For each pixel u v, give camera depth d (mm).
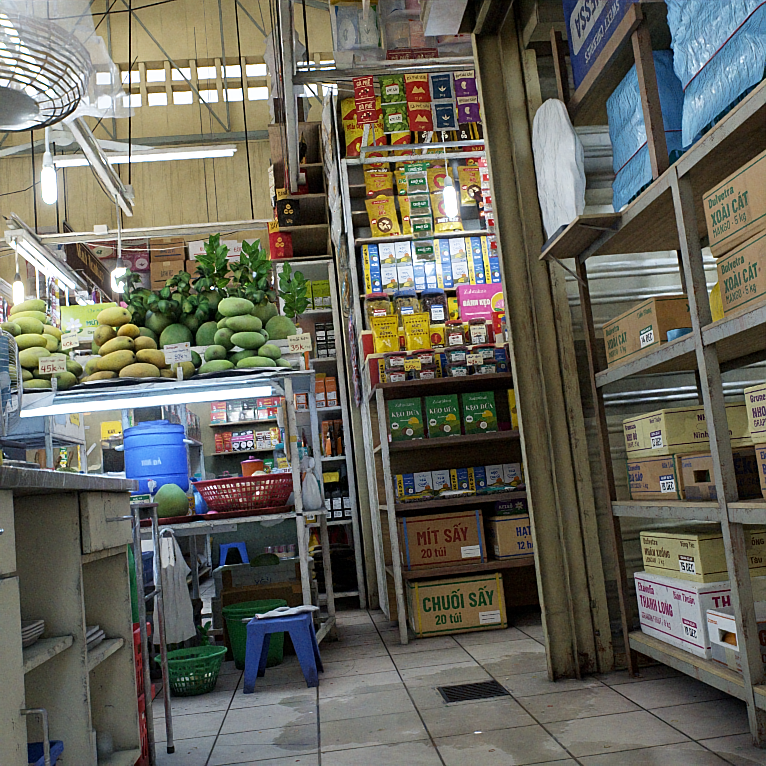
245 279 4200
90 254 7260
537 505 2800
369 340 4308
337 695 2810
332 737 2323
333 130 4758
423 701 2618
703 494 2118
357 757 2125
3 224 8803
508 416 4288
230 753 2266
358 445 4878
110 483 1843
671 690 2447
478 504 4216
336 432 5166
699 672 2165
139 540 2143
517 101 3002
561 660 2739
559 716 2304
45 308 4205
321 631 3483
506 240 2913
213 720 2638
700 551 2274
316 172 5285
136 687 2076
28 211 8844
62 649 1587
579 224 2446
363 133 4380
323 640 3920
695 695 2368
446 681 2855
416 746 2167
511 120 2933
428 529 3781
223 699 2914
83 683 1650
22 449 1739
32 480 1324
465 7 2831
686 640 2302
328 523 4907
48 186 3490
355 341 4831
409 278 4591
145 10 9249
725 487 1951
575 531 2815
